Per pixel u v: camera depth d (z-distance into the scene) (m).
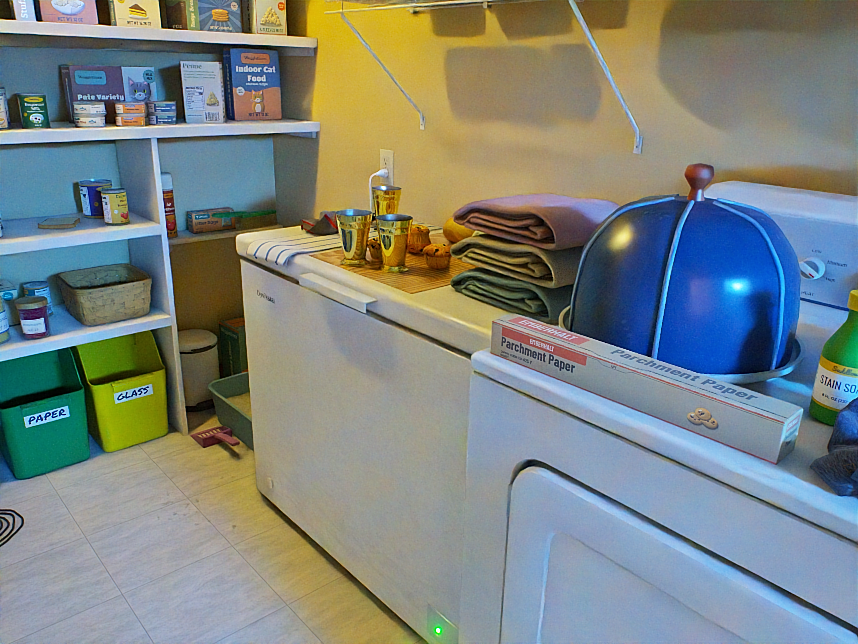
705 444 0.742
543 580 0.943
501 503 0.995
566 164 1.787
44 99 2.042
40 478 2.285
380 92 2.288
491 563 1.041
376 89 2.300
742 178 1.457
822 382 0.785
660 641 0.815
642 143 1.613
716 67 1.450
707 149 1.501
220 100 2.378
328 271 1.605
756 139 1.419
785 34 1.338
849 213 1.103
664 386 0.778
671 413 0.779
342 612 1.750
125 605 1.756
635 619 0.837
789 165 1.382
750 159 1.437
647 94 1.579
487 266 1.357
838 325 1.116
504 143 1.930
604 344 0.875
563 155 1.788
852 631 0.657
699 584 0.754
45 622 1.697
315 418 1.799
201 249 2.798
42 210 2.382
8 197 2.305
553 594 0.937
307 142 2.679
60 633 1.665
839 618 0.673
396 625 1.713
